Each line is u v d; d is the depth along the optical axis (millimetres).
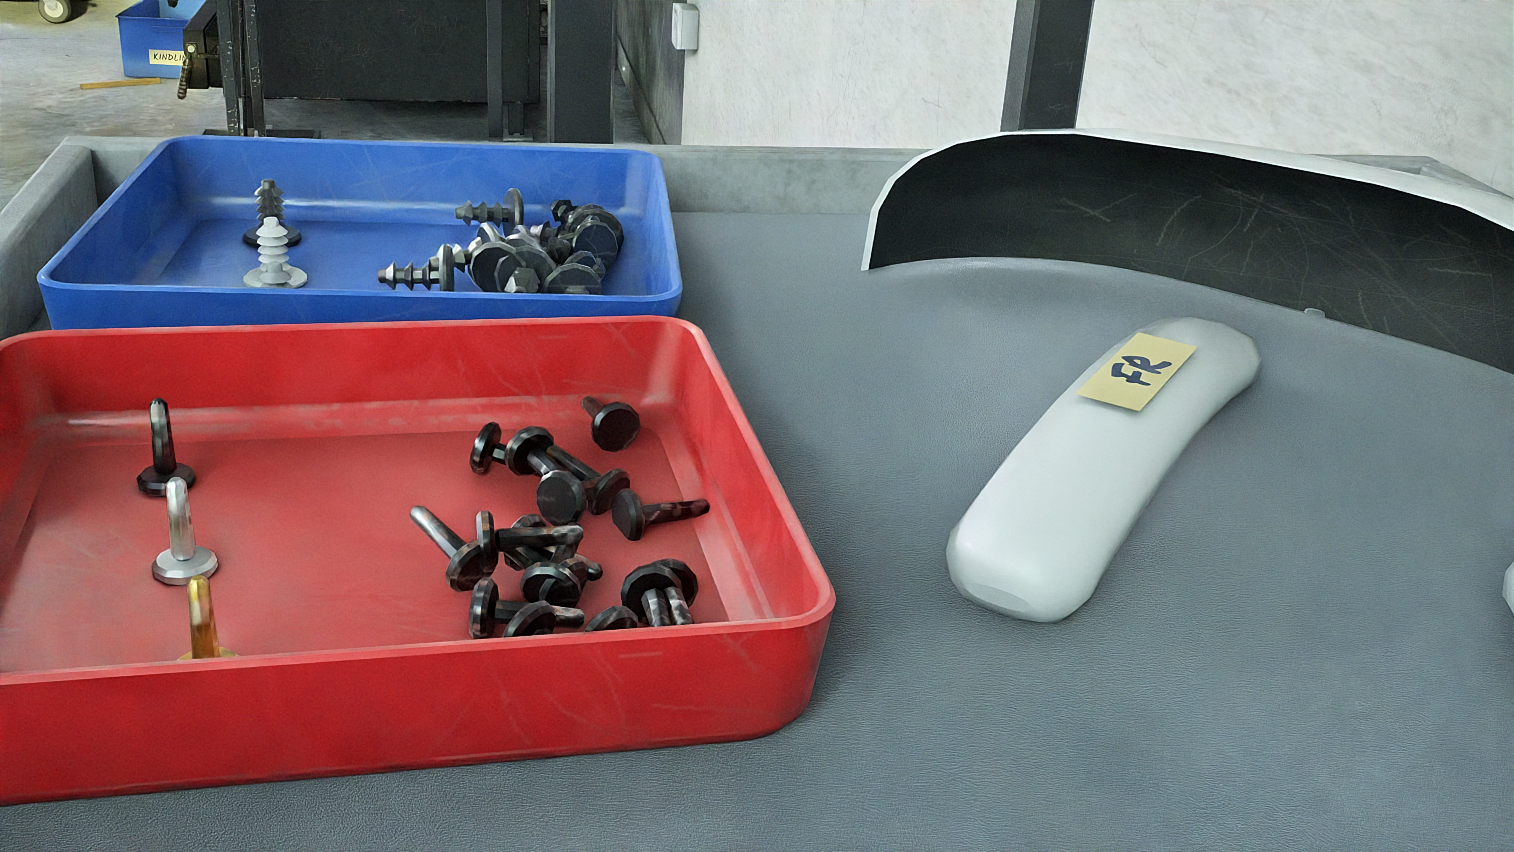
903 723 298
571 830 264
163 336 375
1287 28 895
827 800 276
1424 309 488
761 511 325
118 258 462
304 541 339
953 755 290
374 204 543
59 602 311
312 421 388
